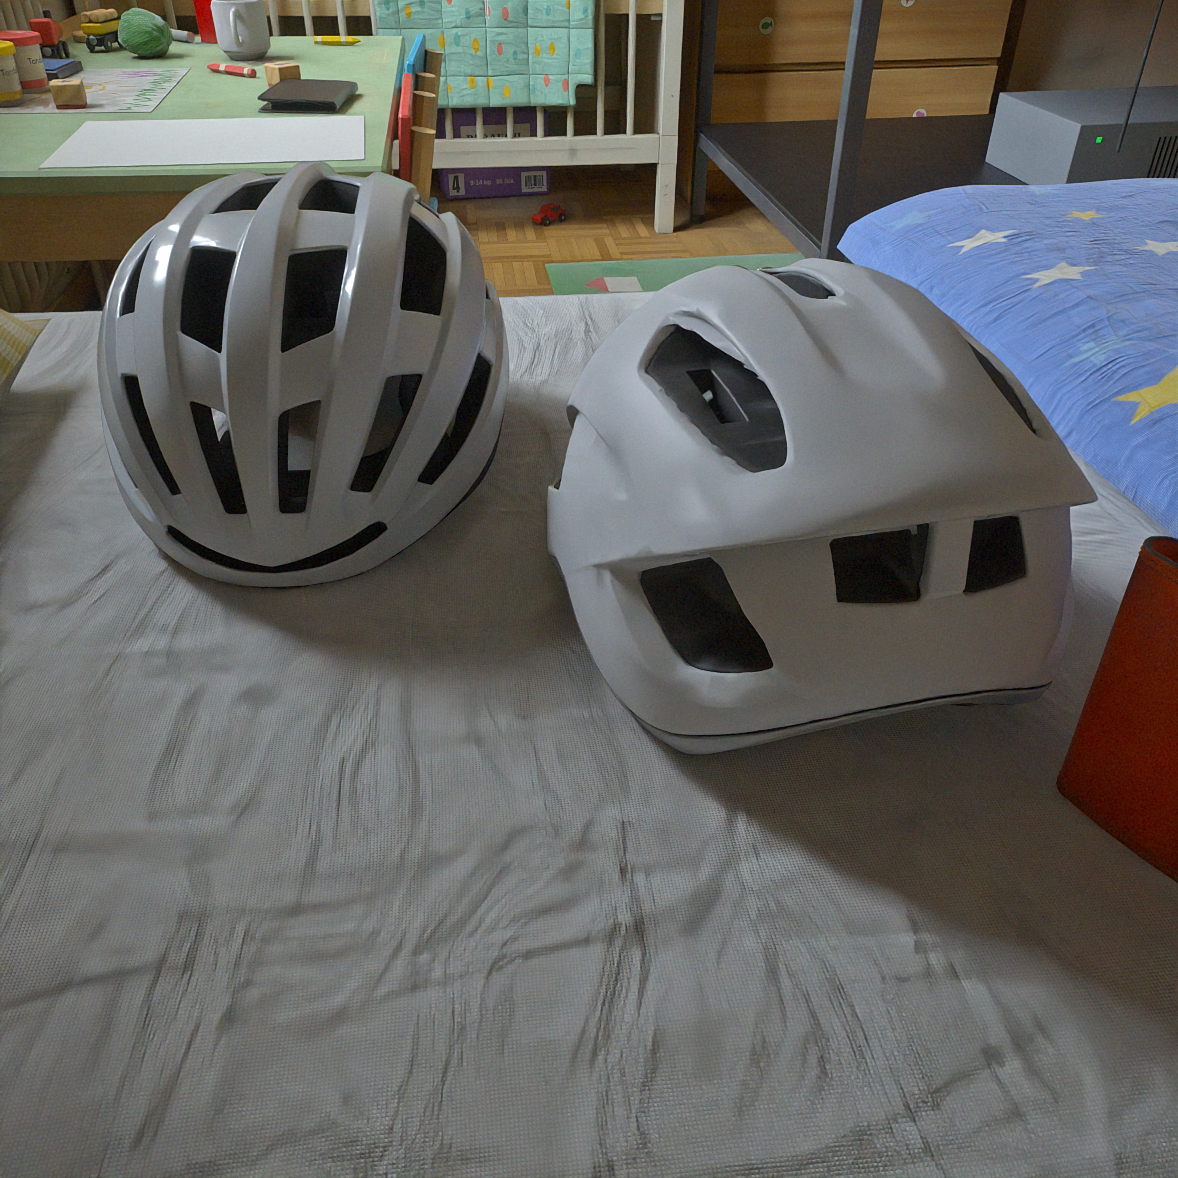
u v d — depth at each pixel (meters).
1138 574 0.337
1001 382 0.394
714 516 0.341
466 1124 0.289
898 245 0.804
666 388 0.387
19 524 0.548
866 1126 0.289
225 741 0.414
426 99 1.304
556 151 2.402
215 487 0.473
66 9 2.149
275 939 0.338
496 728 0.420
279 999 0.321
